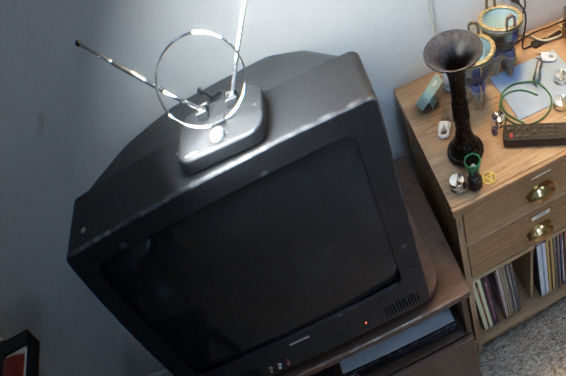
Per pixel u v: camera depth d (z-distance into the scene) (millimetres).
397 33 1420
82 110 1028
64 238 1176
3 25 766
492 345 1845
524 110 1411
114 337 1497
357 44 1378
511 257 1521
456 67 1184
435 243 1356
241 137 726
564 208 1502
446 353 1396
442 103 1463
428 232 1380
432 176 1413
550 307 1917
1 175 939
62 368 1425
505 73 1514
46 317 1268
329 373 1273
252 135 733
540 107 1413
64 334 1353
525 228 1464
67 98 984
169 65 1119
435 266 1313
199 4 1079
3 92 844
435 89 1392
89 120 1055
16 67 843
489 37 1357
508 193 1328
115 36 990
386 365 1375
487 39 1352
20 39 818
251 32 1197
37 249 1129
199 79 1189
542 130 1327
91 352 1471
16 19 786
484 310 1703
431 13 1413
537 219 1466
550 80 1478
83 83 995
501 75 1510
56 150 1030
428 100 1391
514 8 1436
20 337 1005
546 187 1369
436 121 1421
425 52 1135
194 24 1100
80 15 903
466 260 1418
